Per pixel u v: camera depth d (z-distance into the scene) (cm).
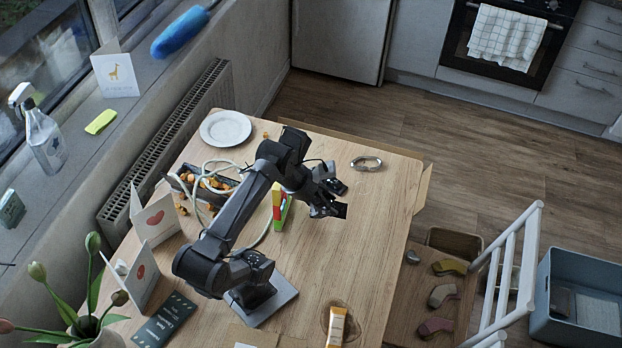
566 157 259.6
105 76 137.7
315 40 273.4
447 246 213.7
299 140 99.4
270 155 92.4
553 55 234.3
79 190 120.9
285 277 121.5
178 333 110.1
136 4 160.5
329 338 109.7
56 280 124.9
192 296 116.6
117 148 139.8
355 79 285.3
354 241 129.6
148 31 167.0
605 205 237.7
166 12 174.9
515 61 241.0
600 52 227.6
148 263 111.4
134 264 103.9
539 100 261.7
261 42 238.1
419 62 270.3
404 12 250.1
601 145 268.0
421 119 273.4
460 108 281.7
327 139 154.5
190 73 173.1
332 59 279.7
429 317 146.4
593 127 268.9
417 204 179.6
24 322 114.2
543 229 226.0
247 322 112.0
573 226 227.9
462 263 159.7
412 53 267.4
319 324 113.6
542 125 276.2
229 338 106.0
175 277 119.8
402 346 140.0
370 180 144.0
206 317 113.2
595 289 203.7
